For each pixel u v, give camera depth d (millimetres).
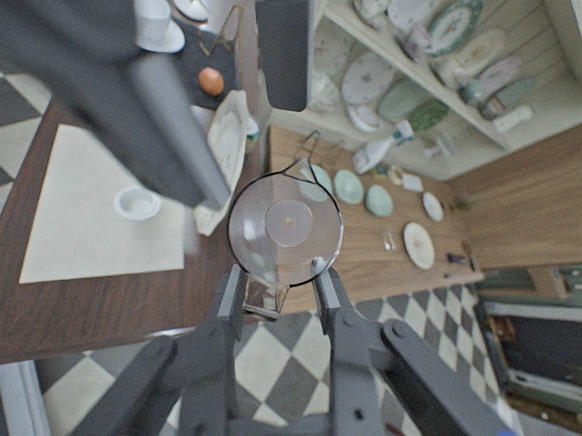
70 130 351
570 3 474
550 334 2149
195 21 586
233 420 51
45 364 772
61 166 329
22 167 308
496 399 2120
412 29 603
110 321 299
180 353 70
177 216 391
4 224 277
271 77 85
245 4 739
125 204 316
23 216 289
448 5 664
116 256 327
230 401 58
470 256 1157
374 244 797
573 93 911
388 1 504
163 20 436
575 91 906
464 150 1308
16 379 643
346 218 767
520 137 1070
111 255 324
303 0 61
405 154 1115
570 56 769
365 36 520
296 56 75
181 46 497
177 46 494
